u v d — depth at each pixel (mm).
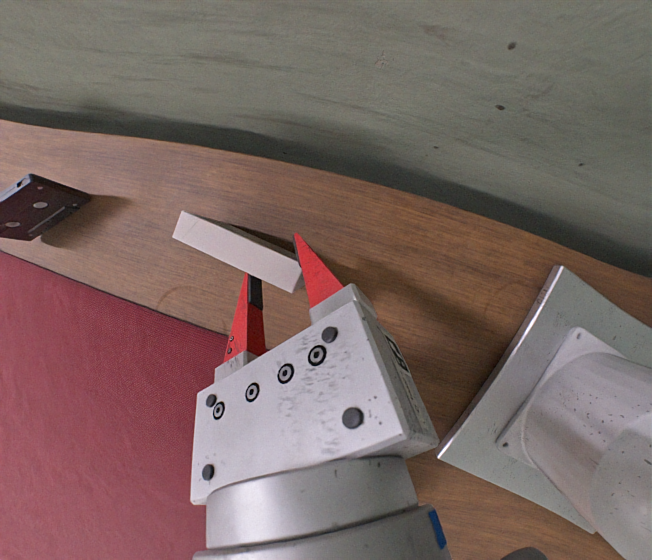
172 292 239
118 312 244
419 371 219
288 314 228
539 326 191
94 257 247
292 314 227
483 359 211
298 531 52
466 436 208
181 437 251
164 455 257
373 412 70
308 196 215
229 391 110
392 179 249
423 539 53
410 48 87
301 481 60
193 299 237
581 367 170
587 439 134
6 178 254
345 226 214
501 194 195
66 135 238
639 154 93
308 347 97
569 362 182
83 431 271
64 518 298
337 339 91
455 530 232
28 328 266
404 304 215
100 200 239
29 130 243
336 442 71
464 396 217
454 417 220
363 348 83
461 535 232
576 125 91
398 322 217
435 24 72
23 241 259
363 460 66
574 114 86
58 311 256
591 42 62
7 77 187
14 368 277
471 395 216
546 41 65
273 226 221
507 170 154
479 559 233
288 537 51
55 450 283
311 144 218
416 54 89
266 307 229
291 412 86
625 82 70
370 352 80
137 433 259
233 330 154
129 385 252
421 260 210
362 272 216
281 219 220
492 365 211
